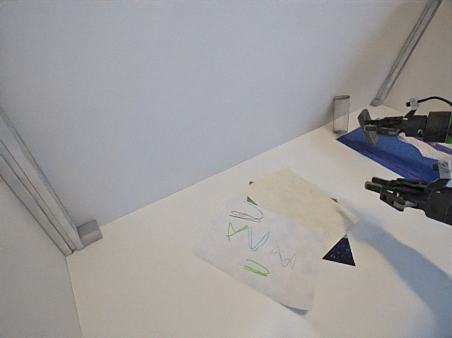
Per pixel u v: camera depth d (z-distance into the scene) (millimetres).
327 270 506
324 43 692
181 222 576
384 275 507
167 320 410
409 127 728
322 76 795
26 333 226
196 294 447
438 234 607
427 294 481
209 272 483
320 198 677
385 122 835
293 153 852
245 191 674
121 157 476
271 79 633
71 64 334
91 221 518
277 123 787
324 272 502
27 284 270
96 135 417
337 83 896
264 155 828
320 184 728
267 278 482
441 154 913
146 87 424
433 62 1071
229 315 423
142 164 521
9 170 327
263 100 665
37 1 277
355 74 951
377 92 1257
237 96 588
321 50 703
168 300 435
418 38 1061
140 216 580
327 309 444
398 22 924
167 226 563
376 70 1068
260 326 414
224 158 709
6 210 298
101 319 404
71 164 418
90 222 515
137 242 524
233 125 645
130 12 342
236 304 439
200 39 436
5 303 213
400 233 601
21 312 233
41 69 316
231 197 654
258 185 694
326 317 433
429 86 1112
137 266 481
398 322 436
